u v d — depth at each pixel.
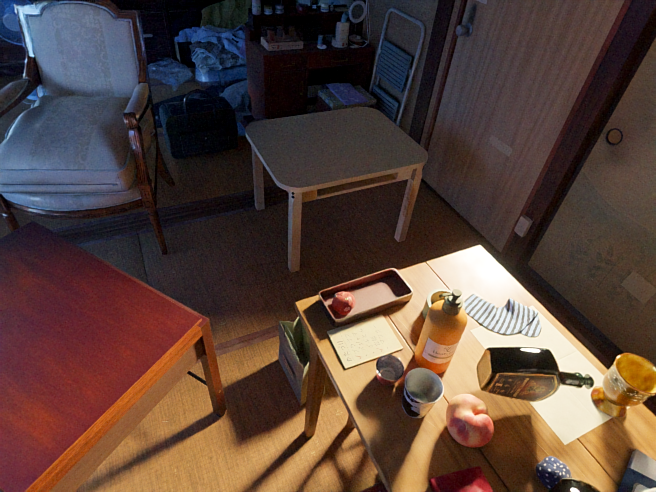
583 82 1.655
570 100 1.721
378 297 1.074
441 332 0.828
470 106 2.230
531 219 2.027
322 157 1.901
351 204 2.524
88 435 0.917
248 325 1.830
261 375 1.661
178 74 3.737
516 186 2.081
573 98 1.708
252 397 1.592
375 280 1.117
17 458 0.865
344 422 1.549
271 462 1.429
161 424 1.494
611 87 1.551
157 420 1.503
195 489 1.352
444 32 2.248
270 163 1.833
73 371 1.013
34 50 1.938
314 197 1.843
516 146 2.022
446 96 2.377
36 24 1.884
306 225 2.352
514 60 1.916
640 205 1.614
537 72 1.826
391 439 0.817
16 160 1.637
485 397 0.897
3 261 1.250
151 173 1.912
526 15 1.807
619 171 1.654
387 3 2.651
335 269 2.117
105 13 1.902
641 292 1.691
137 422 1.075
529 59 1.846
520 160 2.021
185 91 3.493
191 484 1.362
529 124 1.926
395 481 0.762
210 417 1.525
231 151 2.862
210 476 1.383
